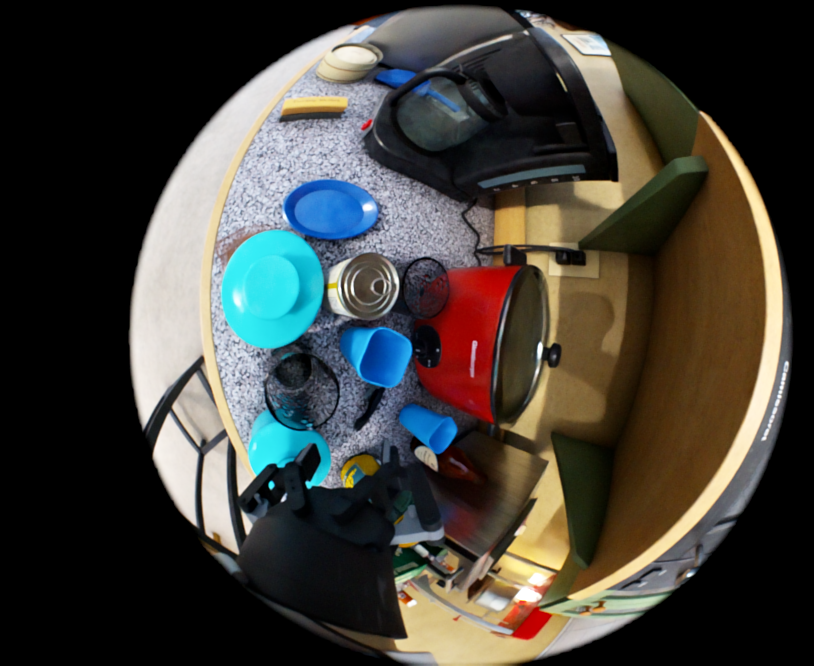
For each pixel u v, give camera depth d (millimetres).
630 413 351
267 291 116
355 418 296
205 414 384
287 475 81
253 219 128
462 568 206
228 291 95
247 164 82
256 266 102
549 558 483
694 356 118
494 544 225
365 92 147
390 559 53
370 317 199
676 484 73
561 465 362
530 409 540
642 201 141
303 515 57
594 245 353
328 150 168
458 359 292
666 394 178
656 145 175
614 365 390
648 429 207
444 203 370
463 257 447
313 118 117
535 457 453
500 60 67
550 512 500
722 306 66
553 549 477
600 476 304
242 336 115
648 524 75
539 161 215
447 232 394
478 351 269
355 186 211
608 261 372
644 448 193
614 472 291
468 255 459
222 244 102
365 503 83
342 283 169
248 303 102
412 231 328
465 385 293
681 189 78
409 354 248
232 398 136
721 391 58
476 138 264
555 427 494
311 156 153
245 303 101
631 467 212
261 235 111
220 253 103
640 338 345
